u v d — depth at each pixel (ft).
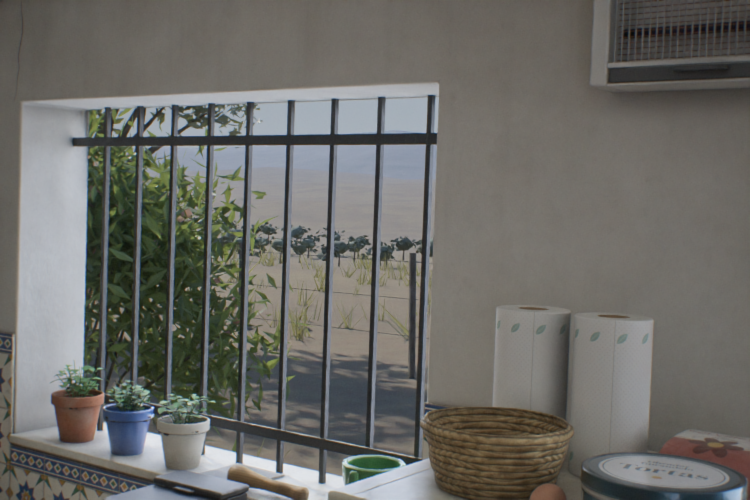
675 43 5.432
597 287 5.726
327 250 7.531
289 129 7.725
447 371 6.299
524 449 4.275
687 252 5.431
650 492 3.755
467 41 6.186
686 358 5.442
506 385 5.024
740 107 5.262
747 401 5.262
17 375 8.827
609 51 5.375
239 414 8.060
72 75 8.313
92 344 17.066
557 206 5.860
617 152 5.648
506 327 5.023
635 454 4.299
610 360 4.714
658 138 5.513
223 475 7.668
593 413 4.753
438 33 6.303
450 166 6.267
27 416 8.930
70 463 8.350
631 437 4.736
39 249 8.937
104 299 8.992
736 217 5.281
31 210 8.850
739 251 5.275
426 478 4.696
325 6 6.807
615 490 3.832
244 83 7.233
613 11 5.388
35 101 8.627
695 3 5.223
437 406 6.310
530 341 4.958
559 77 5.841
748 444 4.491
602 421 4.734
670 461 4.199
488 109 6.109
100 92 8.119
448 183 6.277
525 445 4.264
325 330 7.552
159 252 18.274
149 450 8.408
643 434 4.780
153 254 17.767
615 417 4.720
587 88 5.744
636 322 4.712
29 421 8.949
